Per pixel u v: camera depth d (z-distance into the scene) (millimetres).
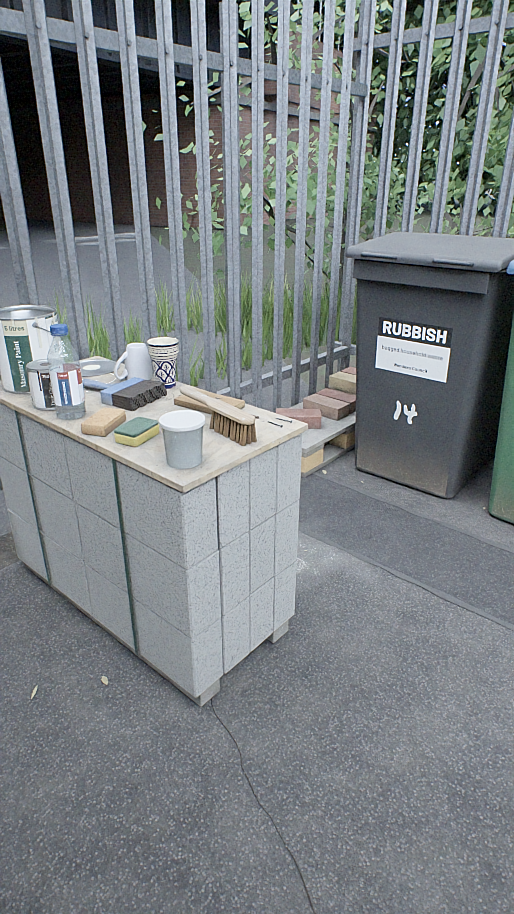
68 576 1696
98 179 1831
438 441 2288
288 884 1093
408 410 2321
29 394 1611
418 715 1434
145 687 1512
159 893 1079
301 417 2665
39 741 1367
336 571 1956
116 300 2017
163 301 5124
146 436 1324
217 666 1448
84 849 1149
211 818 1205
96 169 1813
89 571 1585
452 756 1334
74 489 1474
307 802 1235
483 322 2004
